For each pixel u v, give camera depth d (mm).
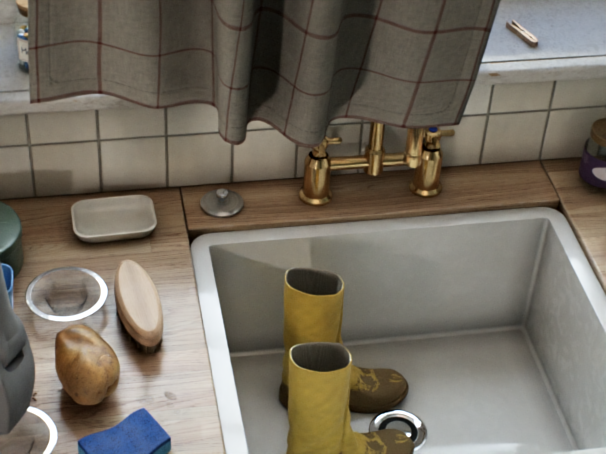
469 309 2210
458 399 2122
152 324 1797
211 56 924
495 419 2093
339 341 2013
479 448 2046
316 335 1977
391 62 962
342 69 963
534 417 2100
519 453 2042
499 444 2054
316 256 2072
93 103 1944
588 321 1974
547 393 2142
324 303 1936
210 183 2110
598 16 2185
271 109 953
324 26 888
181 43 917
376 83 977
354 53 958
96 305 1851
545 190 2145
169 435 1711
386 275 2126
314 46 898
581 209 2111
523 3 2206
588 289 1981
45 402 1744
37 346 1822
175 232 2020
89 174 2055
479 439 2060
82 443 1659
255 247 2038
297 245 2051
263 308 2123
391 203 2100
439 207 2098
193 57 928
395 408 2101
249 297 2102
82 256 1968
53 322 1859
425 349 2205
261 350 2180
